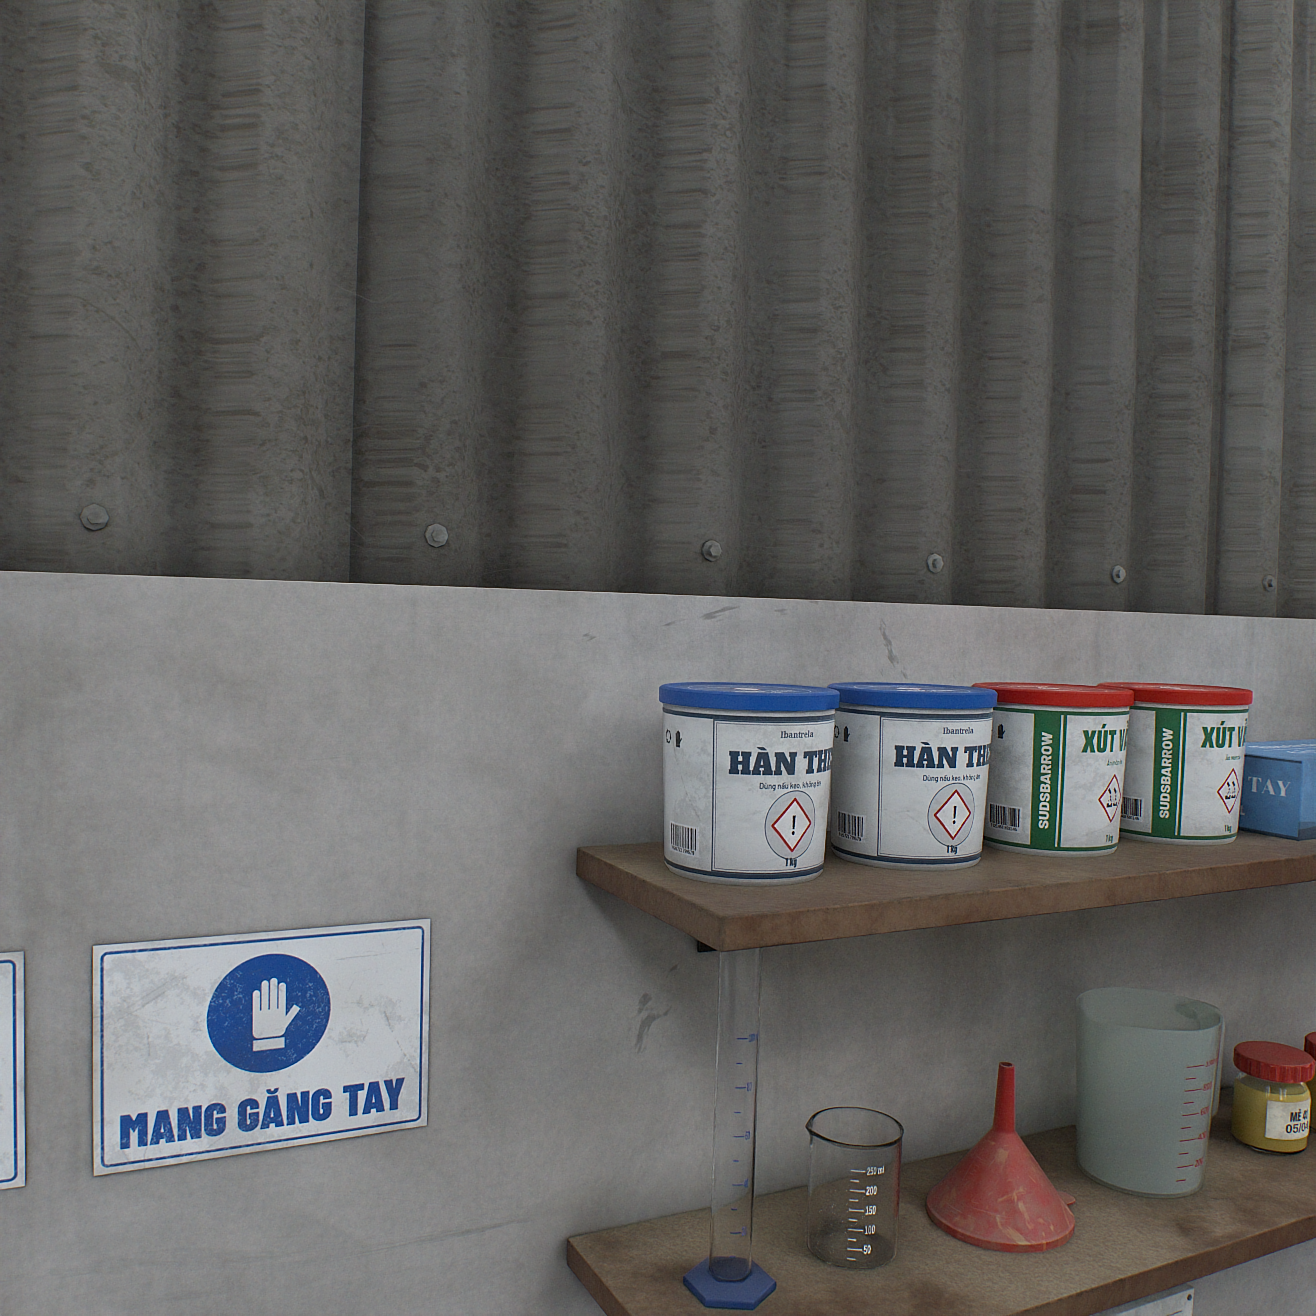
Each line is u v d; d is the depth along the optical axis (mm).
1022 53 1159
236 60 851
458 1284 871
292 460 868
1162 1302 1158
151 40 822
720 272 1015
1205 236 1273
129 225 814
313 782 811
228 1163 796
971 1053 1078
